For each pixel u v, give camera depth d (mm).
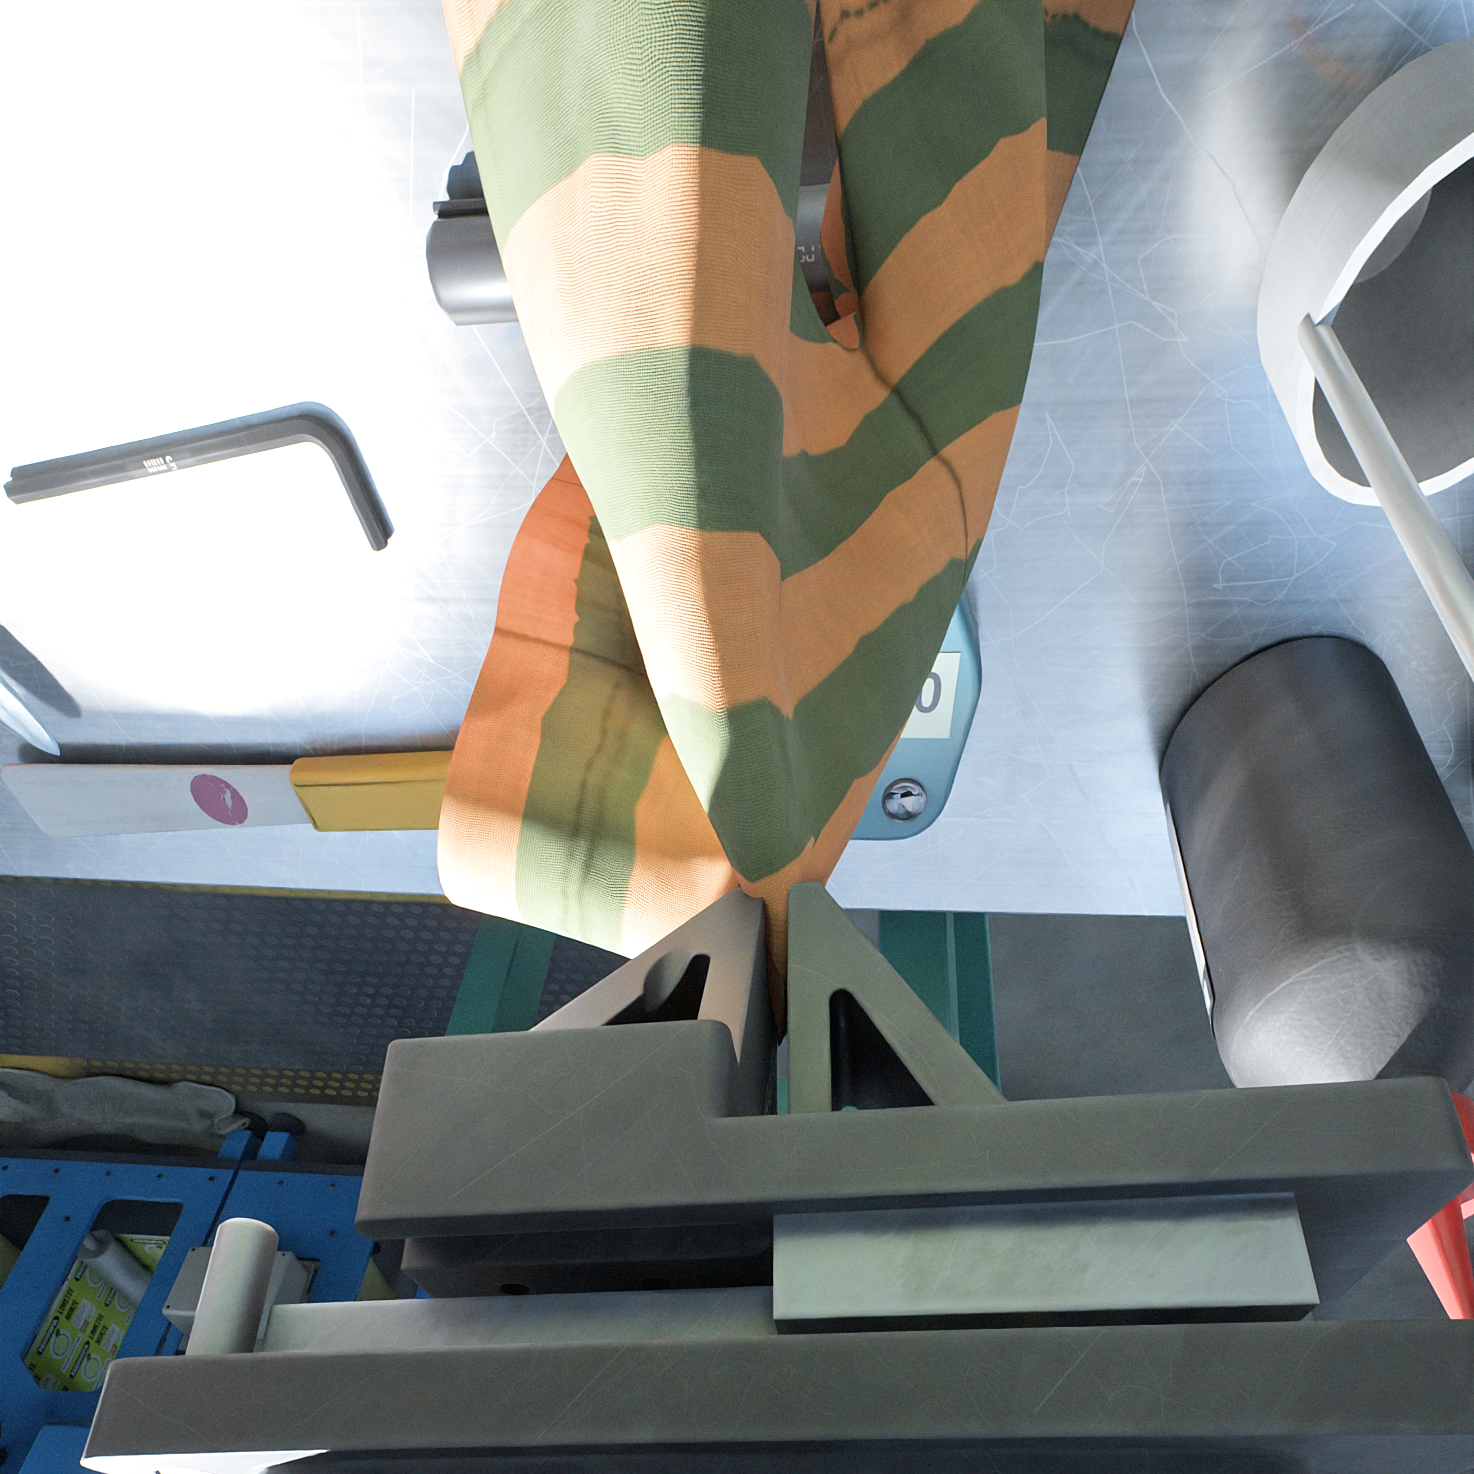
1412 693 323
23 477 308
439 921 1644
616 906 137
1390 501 168
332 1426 73
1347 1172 71
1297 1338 67
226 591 329
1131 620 311
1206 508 287
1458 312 235
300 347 276
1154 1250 73
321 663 345
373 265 261
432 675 344
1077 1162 74
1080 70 223
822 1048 111
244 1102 2090
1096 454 278
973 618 309
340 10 229
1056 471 282
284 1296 1793
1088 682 327
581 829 136
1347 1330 67
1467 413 224
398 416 286
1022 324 179
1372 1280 2252
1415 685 321
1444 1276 230
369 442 292
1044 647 319
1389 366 243
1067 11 216
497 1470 74
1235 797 295
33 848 420
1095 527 292
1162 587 303
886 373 179
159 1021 1905
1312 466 220
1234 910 281
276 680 351
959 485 171
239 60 237
